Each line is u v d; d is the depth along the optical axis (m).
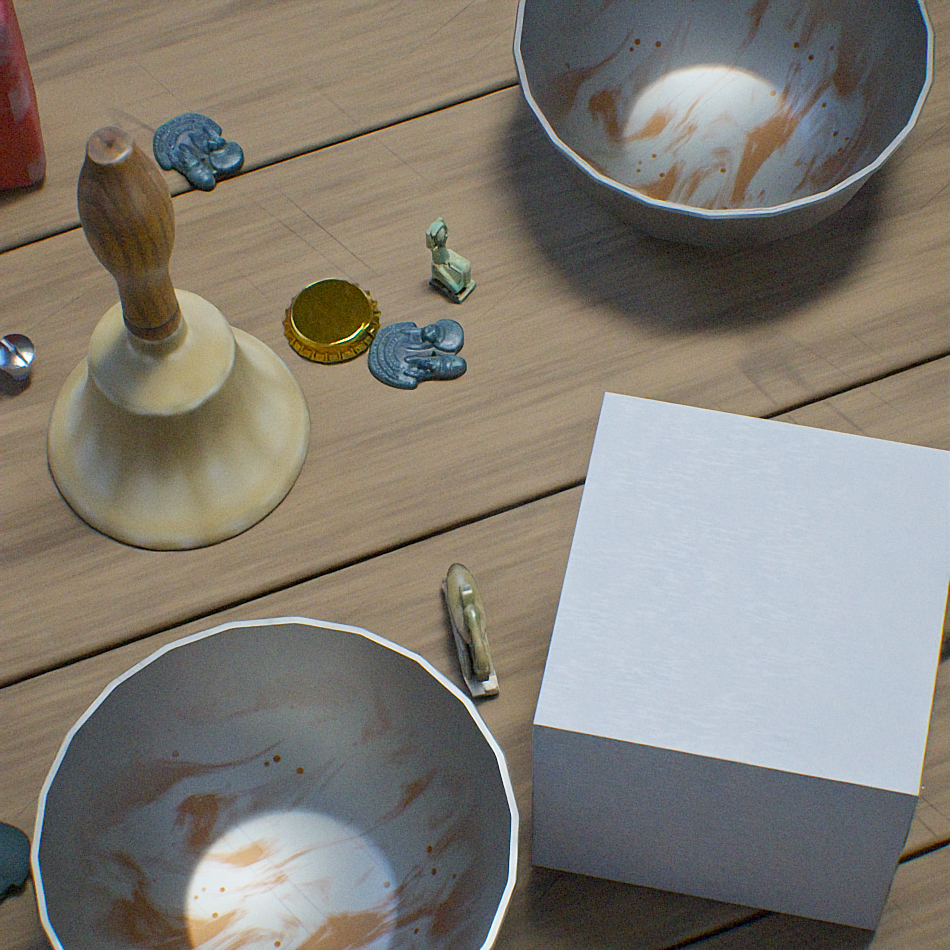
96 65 0.968
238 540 0.879
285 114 0.957
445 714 0.798
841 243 0.928
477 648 0.832
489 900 0.782
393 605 0.868
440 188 0.941
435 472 0.890
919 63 0.898
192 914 0.818
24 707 0.854
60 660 0.862
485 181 0.942
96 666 0.860
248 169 0.949
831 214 0.904
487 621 0.865
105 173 0.758
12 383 0.908
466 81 0.962
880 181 0.939
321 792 0.831
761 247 0.928
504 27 0.973
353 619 0.866
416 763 0.819
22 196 0.943
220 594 0.871
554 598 0.868
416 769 0.819
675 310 0.917
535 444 0.894
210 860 0.826
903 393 0.901
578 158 0.875
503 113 0.955
